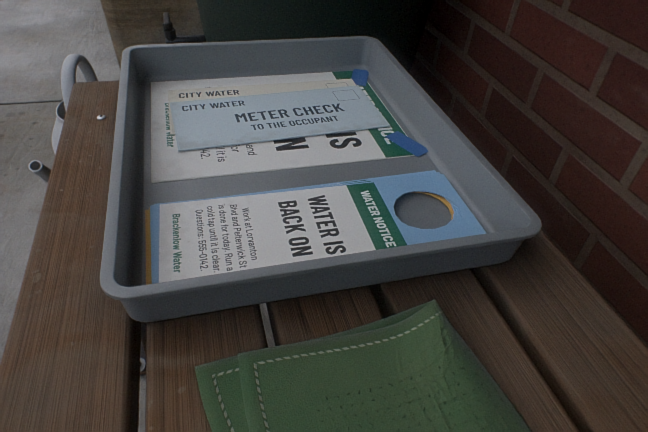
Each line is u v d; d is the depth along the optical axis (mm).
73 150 505
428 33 1076
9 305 899
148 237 404
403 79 588
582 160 693
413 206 460
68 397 304
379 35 826
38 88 1526
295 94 612
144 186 461
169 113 562
